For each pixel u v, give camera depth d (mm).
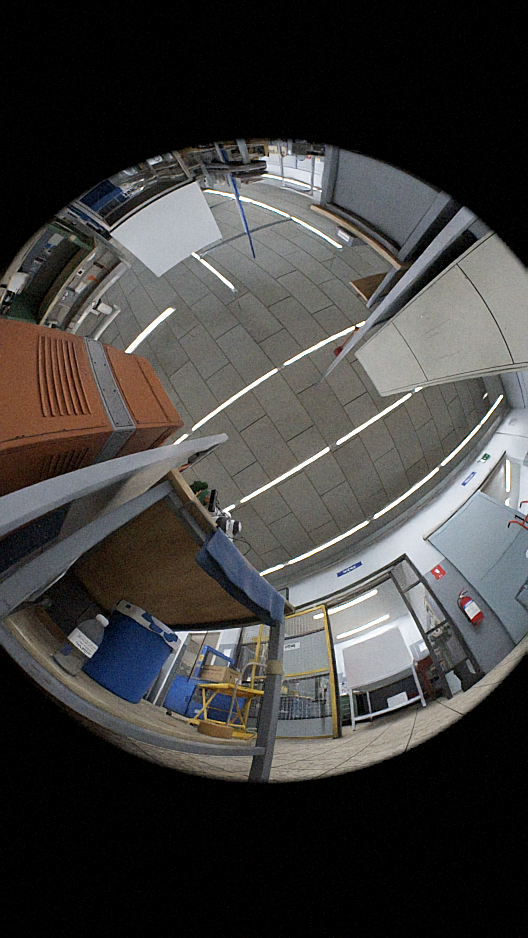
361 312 2638
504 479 1977
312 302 2720
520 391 1192
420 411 2901
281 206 1820
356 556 2758
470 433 2081
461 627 580
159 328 3084
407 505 2912
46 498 150
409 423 2986
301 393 3133
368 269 2280
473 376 416
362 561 2567
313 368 3020
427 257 189
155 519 621
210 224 821
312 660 1431
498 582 544
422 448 3041
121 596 835
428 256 181
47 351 243
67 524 327
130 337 3168
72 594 771
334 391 3061
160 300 2922
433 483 2783
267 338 2982
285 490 3507
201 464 3577
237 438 3405
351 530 2662
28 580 75
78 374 375
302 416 3210
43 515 404
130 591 788
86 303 2951
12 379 124
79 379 379
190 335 3079
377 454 3187
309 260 2441
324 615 1980
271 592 523
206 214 650
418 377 817
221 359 3141
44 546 446
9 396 122
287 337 2944
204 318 2981
